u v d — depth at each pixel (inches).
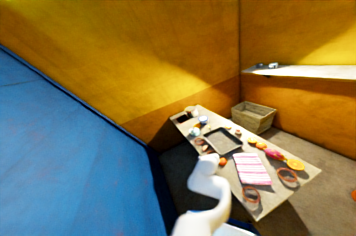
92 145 30.68
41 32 27.95
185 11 37.69
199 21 41.16
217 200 47.53
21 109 21.05
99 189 24.11
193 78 54.27
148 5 33.14
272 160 28.59
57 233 14.69
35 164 17.58
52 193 16.95
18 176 15.19
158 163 69.55
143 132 60.87
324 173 45.41
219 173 29.45
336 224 34.45
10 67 24.76
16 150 16.55
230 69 60.78
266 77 52.48
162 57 43.00
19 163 16.13
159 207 39.05
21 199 14.08
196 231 9.08
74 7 27.85
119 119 50.49
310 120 50.11
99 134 36.66
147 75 44.53
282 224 37.33
